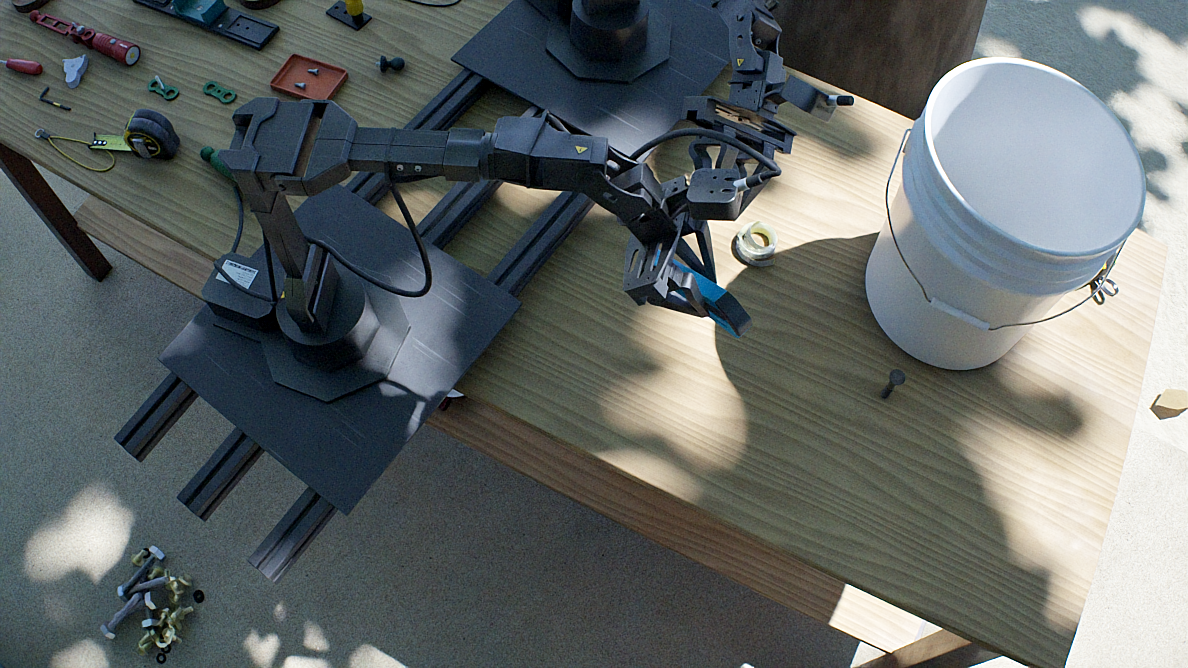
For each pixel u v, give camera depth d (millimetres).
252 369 1261
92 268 2231
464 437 1882
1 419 2107
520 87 1489
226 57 1586
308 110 905
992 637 1146
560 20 1546
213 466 1202
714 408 1294
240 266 1272
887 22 2022
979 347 1240
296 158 880
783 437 1275
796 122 1523
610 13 1456
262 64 1576
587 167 868
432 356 1273
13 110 1542
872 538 1210
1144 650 1879
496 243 1410
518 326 1347
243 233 1416
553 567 1984
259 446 1242
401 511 2034
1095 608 1929
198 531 2000
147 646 1855
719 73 1568
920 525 1218
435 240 1365
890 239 1240
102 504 2020
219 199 1445
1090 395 1305
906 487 1242
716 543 1789
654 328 1348
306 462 1202
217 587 1944
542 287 1376
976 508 1228
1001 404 1298
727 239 1417
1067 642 1139
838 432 1279
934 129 1200
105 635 1847
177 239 1417
